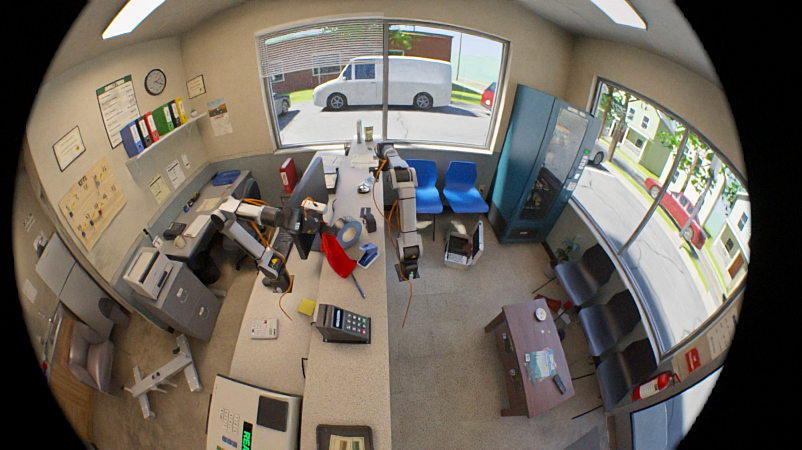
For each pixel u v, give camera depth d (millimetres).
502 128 2026
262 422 396
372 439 407
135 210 1061
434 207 2190
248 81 1594
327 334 622
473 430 1007
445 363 1463
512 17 1121
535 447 738
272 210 551
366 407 500
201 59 1264
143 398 615
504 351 1363
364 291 821
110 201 739
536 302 1373
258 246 692
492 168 2401
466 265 2097
